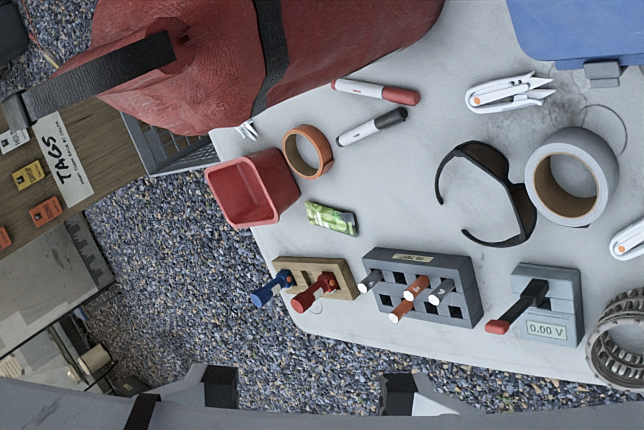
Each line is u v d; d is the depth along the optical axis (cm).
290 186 95.5
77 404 12.1
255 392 365.9
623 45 38.2
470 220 75.1
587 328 69.3
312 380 298.3
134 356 554.0
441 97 68.7
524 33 43.9
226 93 42.5
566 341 69.0
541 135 61.6
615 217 59.4
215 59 39.1
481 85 62.4
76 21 291.0
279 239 109.1
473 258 78.0
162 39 35.0
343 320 107.9
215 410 12.8
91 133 166.9
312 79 50.6
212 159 145.7
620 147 55.1
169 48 35.5
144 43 34.0
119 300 484.9
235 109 44.8
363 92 74.7
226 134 104.1
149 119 49.8
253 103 46.5
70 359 639.5
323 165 86.5
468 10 59.9
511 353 81.5
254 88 43.7
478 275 78.9
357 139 80.3
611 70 42.0
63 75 33.3
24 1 336.3
